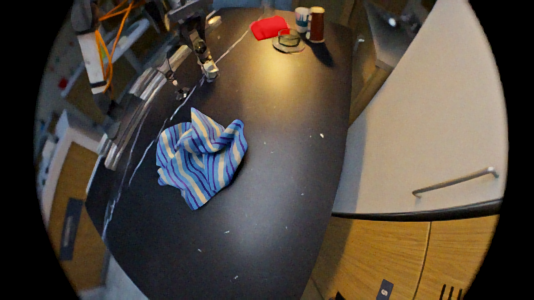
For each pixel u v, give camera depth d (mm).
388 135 479
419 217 262
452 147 175
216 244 296
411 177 297
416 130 317
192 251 287
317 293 506
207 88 470
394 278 207
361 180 606
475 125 116
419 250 182
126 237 284
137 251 272
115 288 717
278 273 270
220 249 292
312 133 394
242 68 499
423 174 253
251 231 308
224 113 427
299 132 396
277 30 565
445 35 182
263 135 396
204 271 269
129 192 338
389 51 565
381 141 524
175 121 426
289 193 339
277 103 434
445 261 109
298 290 252
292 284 258
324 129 398
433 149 236
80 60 929
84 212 618
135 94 470
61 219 375
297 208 325
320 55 522
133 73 1740
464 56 130
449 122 191
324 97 440
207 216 321
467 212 120
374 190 472
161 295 230
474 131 118
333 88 454
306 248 290
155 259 270
